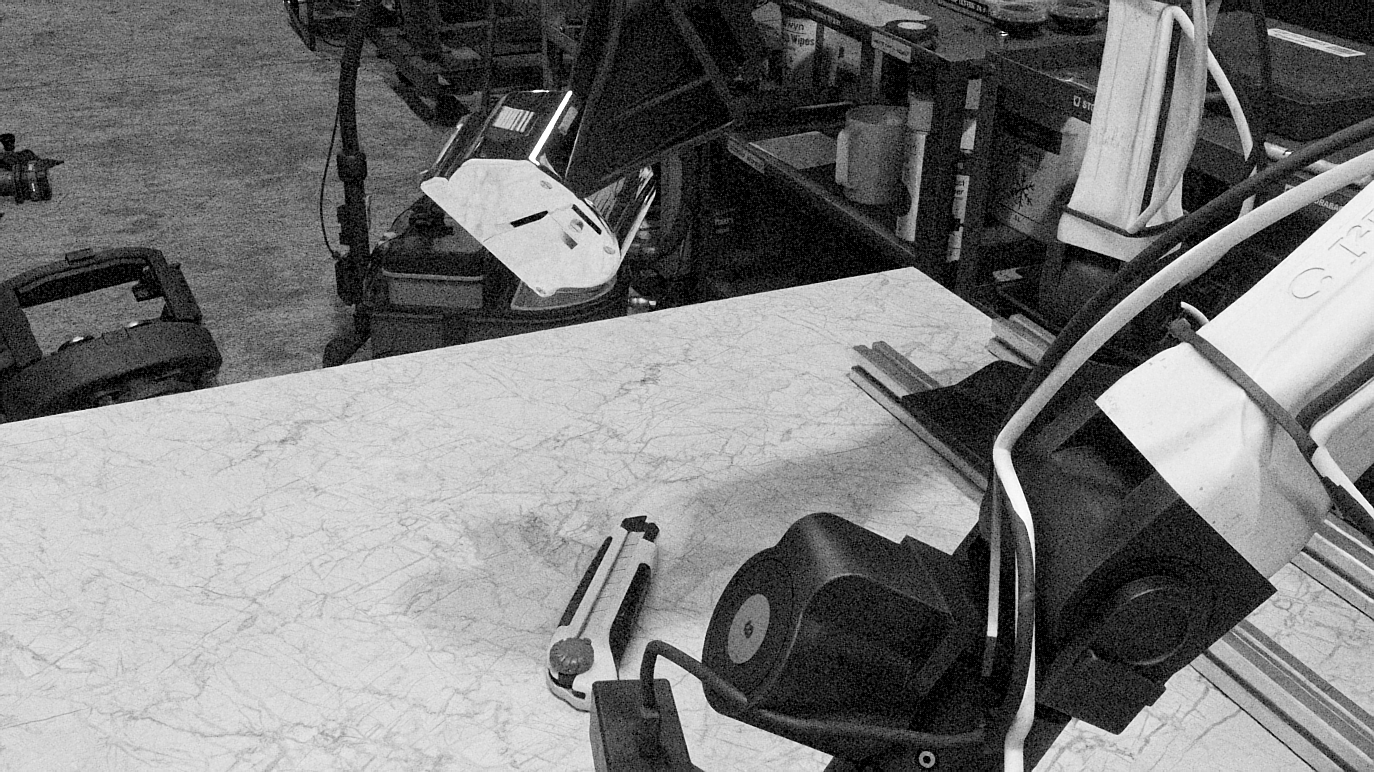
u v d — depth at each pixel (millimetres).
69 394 2499
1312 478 417
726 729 737
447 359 1115
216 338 3014
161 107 4507
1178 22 772
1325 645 813
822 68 3009
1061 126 2183
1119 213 840
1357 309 400
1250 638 770
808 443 1009
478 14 5347
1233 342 424
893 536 904
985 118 1901
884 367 1054
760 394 1074
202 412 1029
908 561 448
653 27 548
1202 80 674
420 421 1024
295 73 4904
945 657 428
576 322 2600
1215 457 405
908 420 1028
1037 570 433
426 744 722
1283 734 735
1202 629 420
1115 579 414
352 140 2600
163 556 865
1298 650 808
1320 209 1420
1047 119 2205
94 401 2511
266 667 773
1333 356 401
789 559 437
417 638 799
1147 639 420
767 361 1125
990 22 2287
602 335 1161
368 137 4280
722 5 549
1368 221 413
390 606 825
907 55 2061
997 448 467
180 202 3743
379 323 2583
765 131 2792
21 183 3700
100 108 4482
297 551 873
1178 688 776
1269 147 1589
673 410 1048
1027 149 2263
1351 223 417
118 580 842
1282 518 416
